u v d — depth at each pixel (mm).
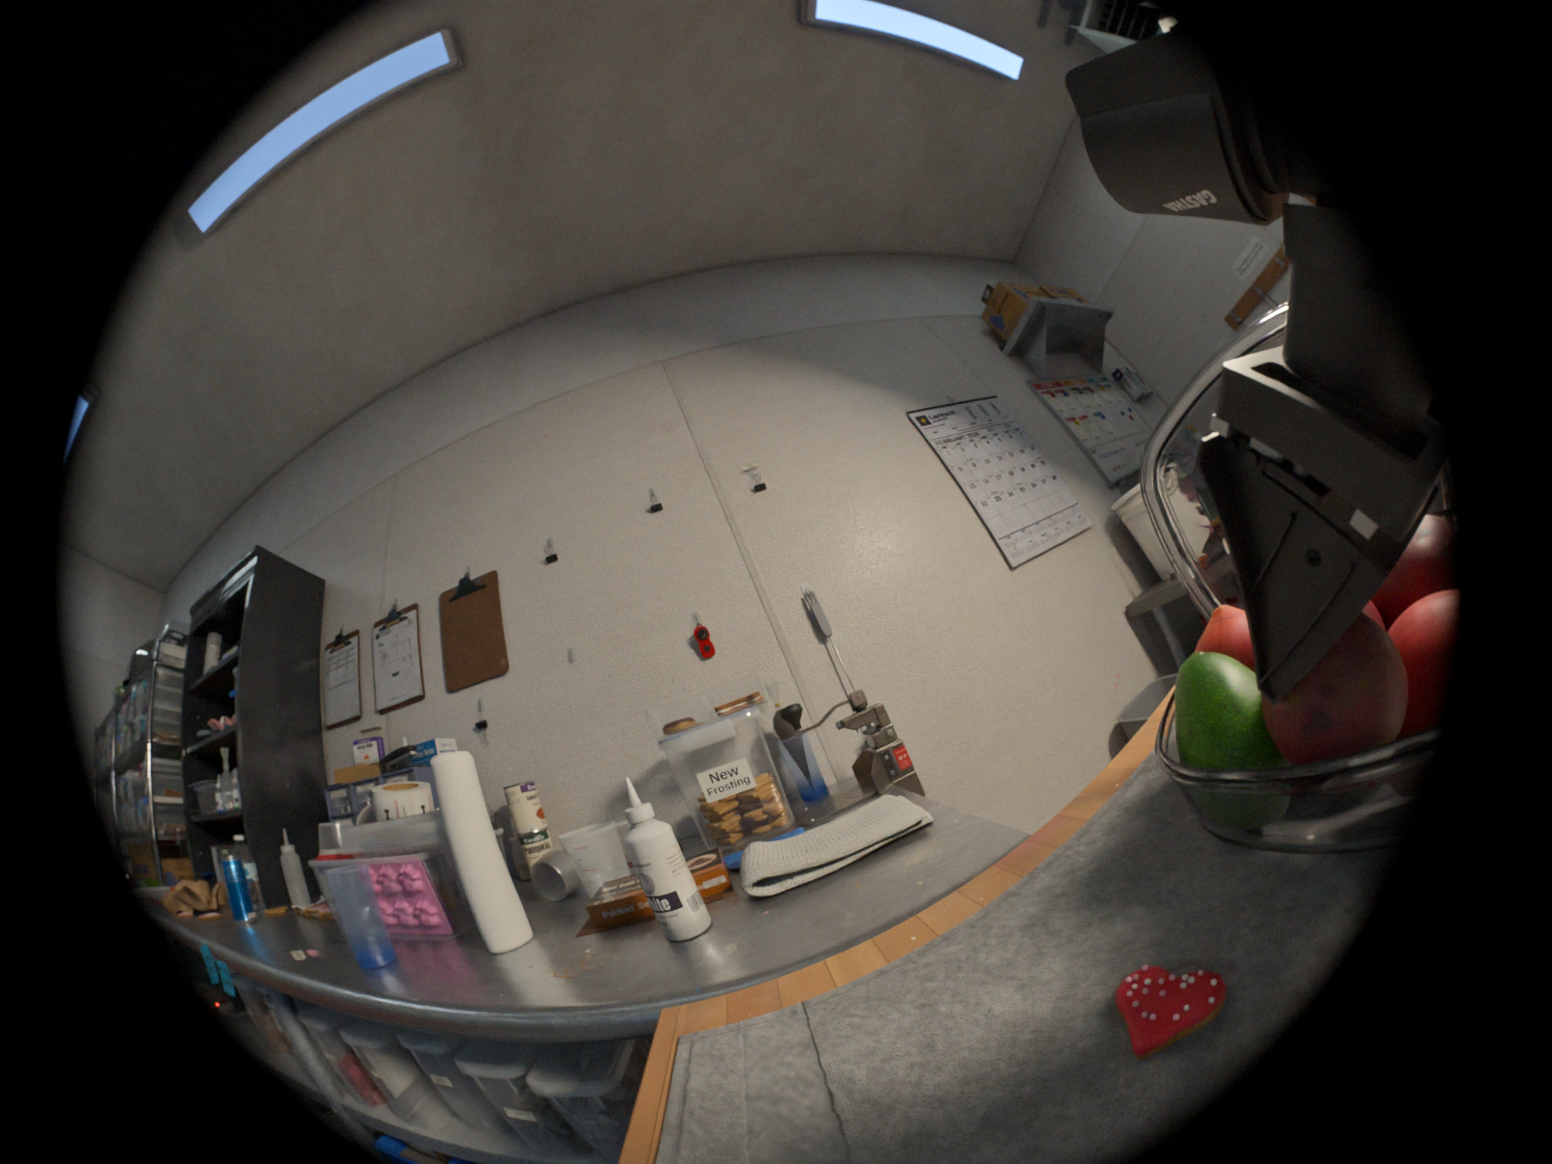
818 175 1273
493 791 761
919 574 998
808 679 893
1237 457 66
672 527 1044
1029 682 880
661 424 1192
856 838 371
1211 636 144
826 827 453
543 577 985
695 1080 91
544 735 826
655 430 1182
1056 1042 53
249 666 530
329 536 1045
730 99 843
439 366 1421
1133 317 1389
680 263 1557
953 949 143
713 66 687
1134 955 69
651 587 977
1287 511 51
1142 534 905
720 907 344
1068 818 209
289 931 203
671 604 960
